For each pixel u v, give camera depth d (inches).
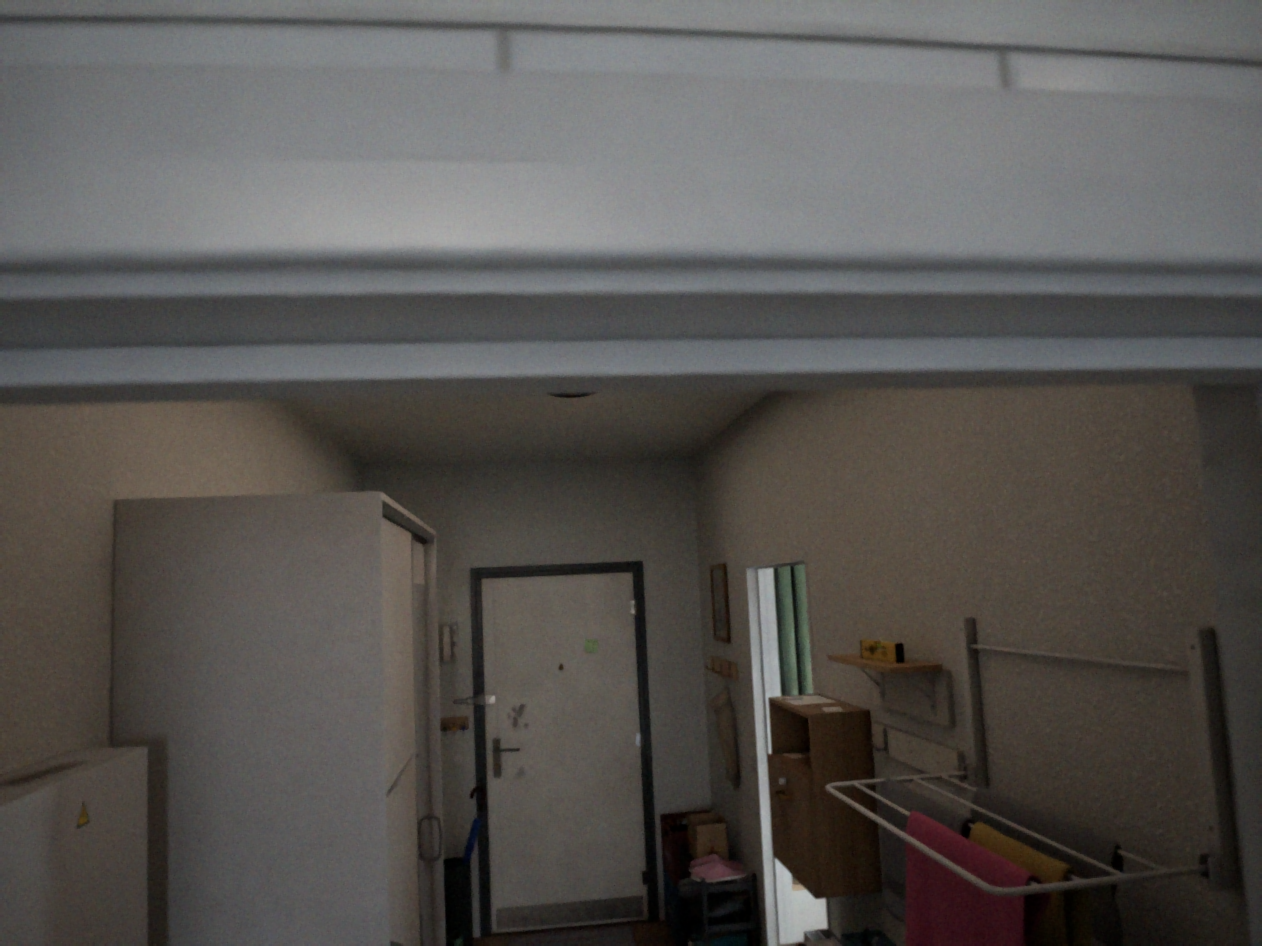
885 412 103.67
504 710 206.40
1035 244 9.74
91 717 73.22
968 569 85.30
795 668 209.27
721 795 197.97
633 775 208.20
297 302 9.32
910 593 98.35
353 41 9.45
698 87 9.33
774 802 123.97
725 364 11.37
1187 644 55.21
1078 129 9.86
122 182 8.48
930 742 92.70
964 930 58.91
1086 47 10.61
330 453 172.64
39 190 8.38
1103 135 9.89
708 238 9.26
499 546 211.07
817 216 9.41
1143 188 9.89
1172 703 58.26
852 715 110.29
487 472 212.94
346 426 161.74
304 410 146.64
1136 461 61.24
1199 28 11.17
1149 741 60.55
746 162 9.29
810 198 9.39
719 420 173.16
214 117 8.64
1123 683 63.18
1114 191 9.85
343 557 80.98
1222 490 14.85
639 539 215.50
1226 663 14.85
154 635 78.05
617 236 9.13
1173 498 57.76
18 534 63.27
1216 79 10.80
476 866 201.19
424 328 10.45
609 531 214.83
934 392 91.24
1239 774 14.59
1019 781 77.12
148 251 8.55
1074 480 68.35
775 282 9.75
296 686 79.03
